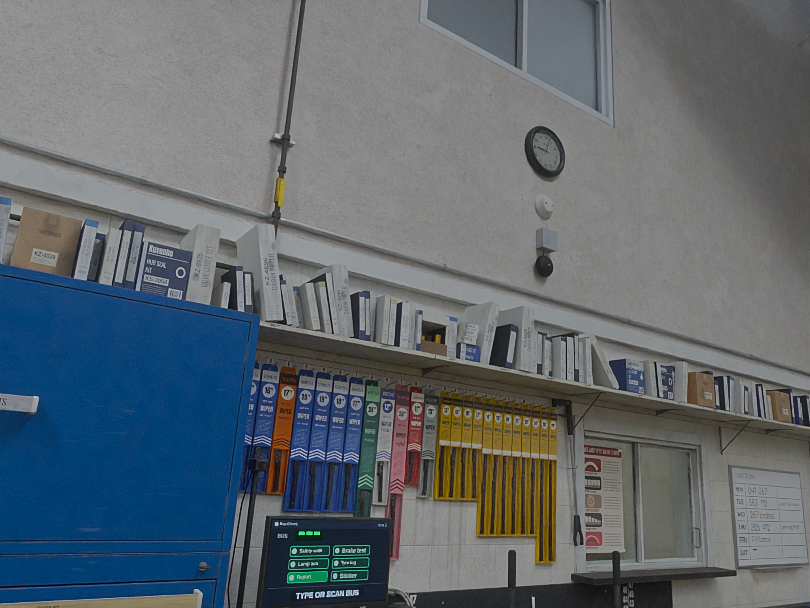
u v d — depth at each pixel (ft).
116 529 5.129
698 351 14.511
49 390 5.041
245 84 9.167
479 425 10.442
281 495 8.404
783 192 18.924
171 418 5.532
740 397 13.662
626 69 15.164
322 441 8.782
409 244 10.358
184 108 8.563
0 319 4.940
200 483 5.571
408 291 10.249
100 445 5.176
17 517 4.766
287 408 8.569
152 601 5.062
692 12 17.699
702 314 15.079
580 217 13.081
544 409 11.456
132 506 5.228
